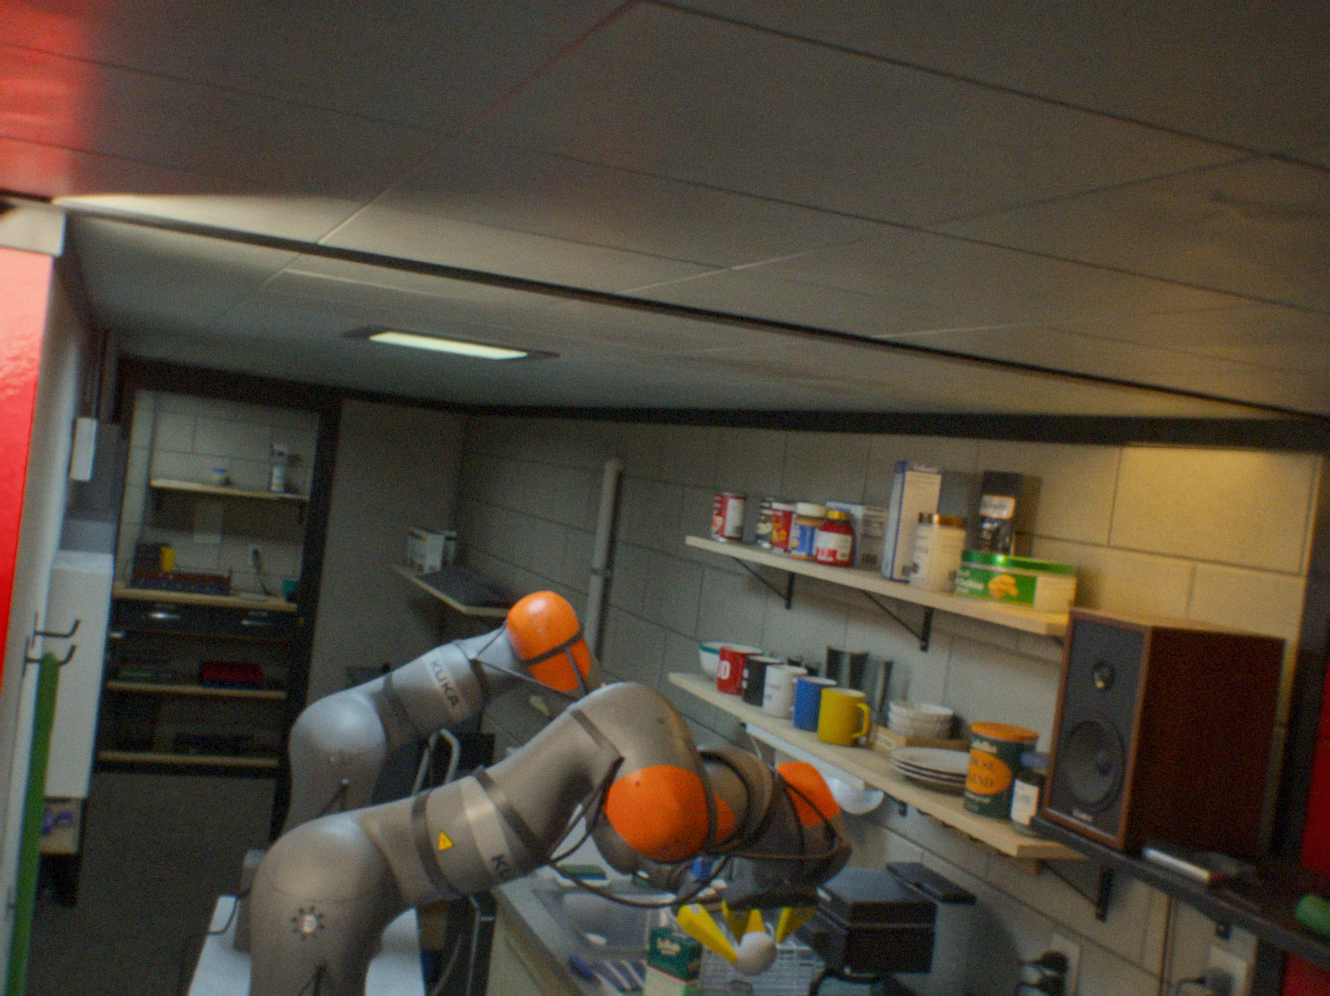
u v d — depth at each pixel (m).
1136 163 0.694
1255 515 2.026
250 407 7.791
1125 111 0.609
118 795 6.874
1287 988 1.884
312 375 5.256
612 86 0.674
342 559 6.409
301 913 1.651
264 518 7.856
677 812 1.692
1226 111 0.591
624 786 1.706
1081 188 0.762
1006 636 2.543
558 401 4.734
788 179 0.832
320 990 1.661
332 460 6.348
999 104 0.623
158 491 7.656
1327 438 1.912
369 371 4.273
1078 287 1.083
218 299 2.258
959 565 2.324
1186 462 2.167
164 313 2.772
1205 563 2.107
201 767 7.431
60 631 2.530
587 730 1.750
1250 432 2.042
